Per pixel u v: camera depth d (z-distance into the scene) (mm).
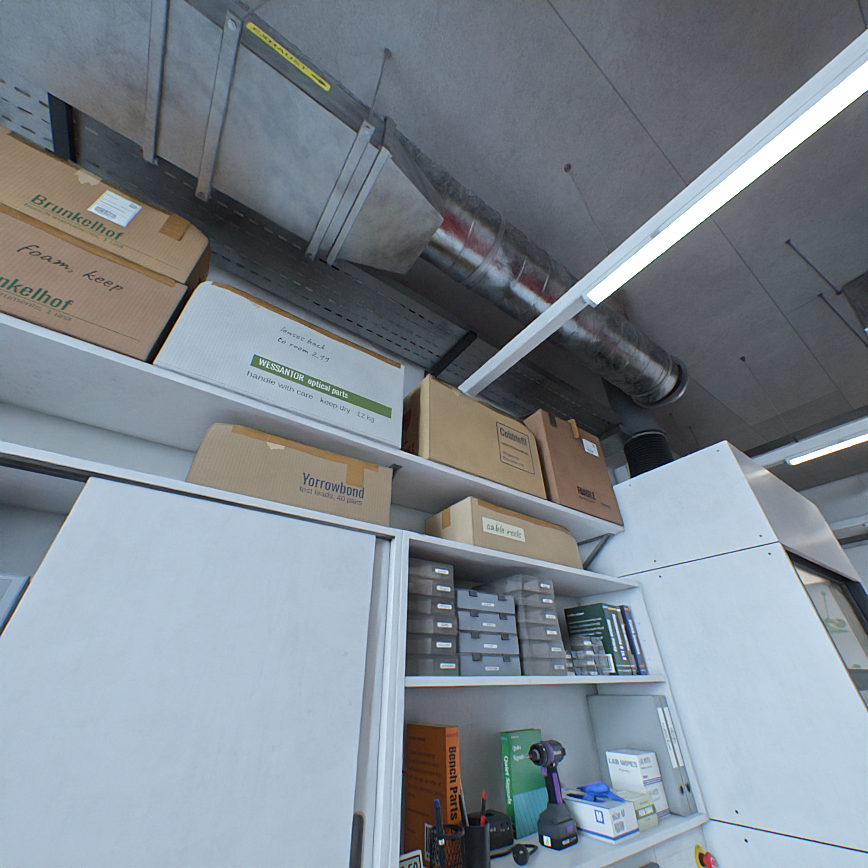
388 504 1045
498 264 1481
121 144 1096
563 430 1822
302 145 961
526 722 1322
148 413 948
